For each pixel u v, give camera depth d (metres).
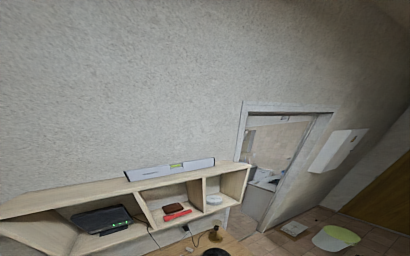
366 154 1.811
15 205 0.324
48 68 0.294
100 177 0.487
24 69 0.282
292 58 0.523
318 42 0.529
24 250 0.535
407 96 1.232
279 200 1.513
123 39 0.314
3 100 0.294
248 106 0.565
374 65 0.761
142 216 0.653
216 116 0.536
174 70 0.390
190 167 0.524
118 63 0.334
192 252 0.929
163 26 0.328
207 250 0.868
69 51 0.292
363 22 0.560
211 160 0.554
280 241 1.872
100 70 0.328
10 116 0.312
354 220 2.181
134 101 0.394
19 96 0.300
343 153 1.158
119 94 0.370
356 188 2.036
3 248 0.494
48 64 0.291
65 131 0.369
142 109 0.414
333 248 1.607
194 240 1.034
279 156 2.857
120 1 0.281
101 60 0.319
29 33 0.260
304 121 2.240
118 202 0.587
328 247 1.636
